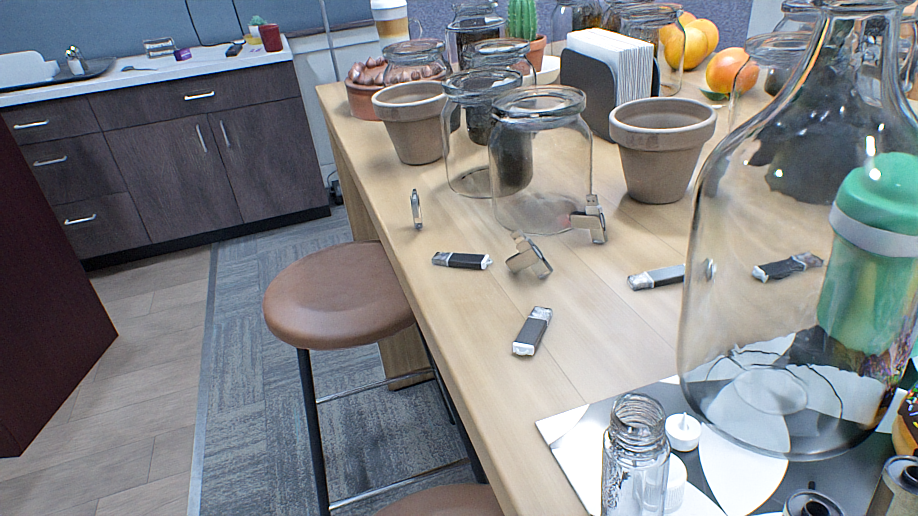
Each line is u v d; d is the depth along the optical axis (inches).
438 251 25.31
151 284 98.71
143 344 84.30
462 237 26.15
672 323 19.62
